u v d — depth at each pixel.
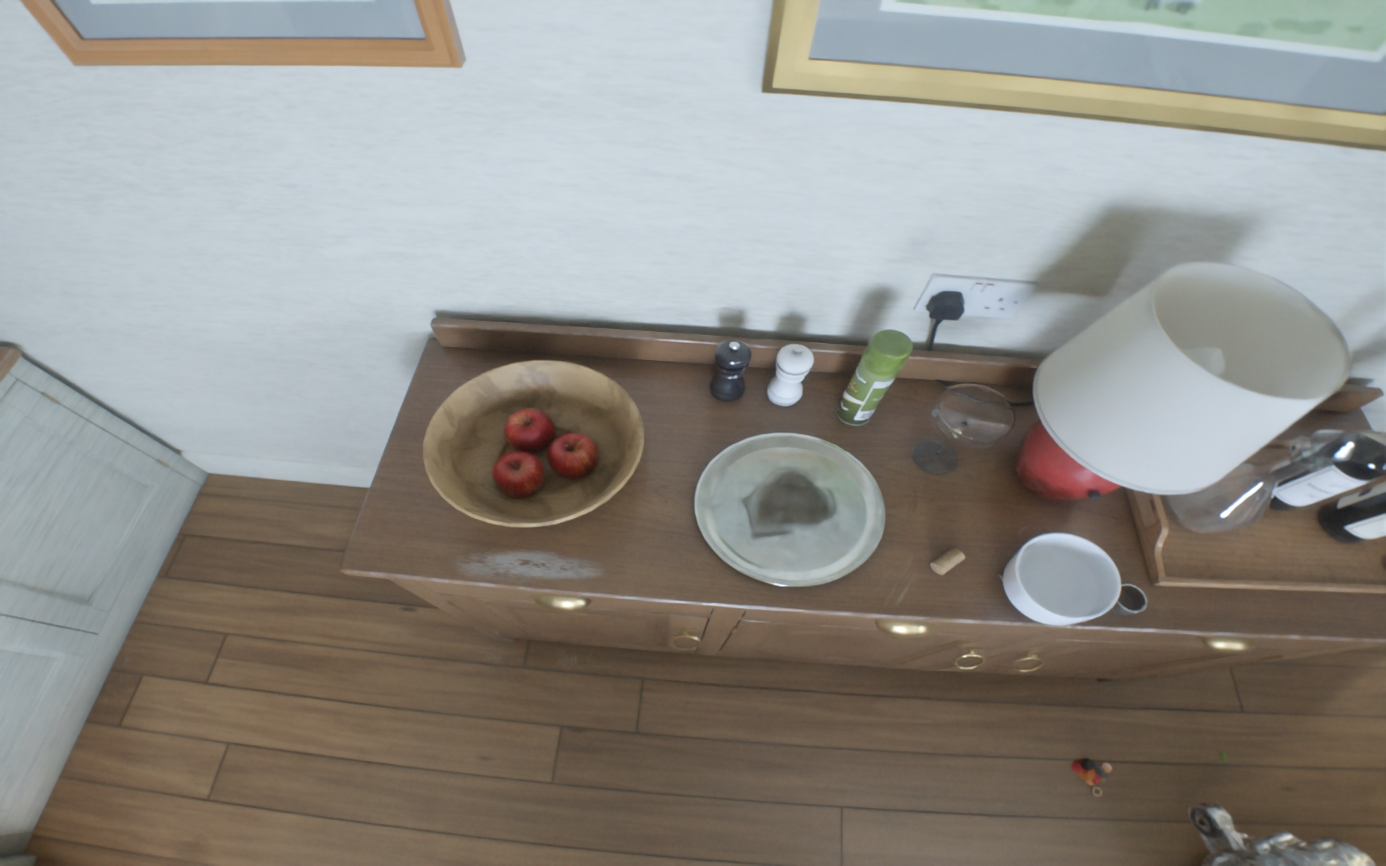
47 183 0.859
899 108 0.668
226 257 0.989
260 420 1.574
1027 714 1.586
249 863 1.386
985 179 0.742
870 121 0.686
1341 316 0.889
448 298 1.049
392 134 0.752
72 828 1.410
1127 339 0.665
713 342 1.041
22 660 1.379
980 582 0.893
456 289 1.025
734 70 0.646
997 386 1.081
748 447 0.999
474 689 1.616
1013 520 0.946
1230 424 0.619
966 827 1.446
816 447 1.001
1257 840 1.284
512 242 0.914
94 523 1.554
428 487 0.969
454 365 1.095
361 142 0.766
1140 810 1.458
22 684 1.380
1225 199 0.727
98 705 1.566
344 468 1.810
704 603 0.878
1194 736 1.549
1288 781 1.485
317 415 1.516
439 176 0.809
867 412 0.996
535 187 0.816
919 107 0.664
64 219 0.928
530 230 0.889
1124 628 0.857
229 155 0.796
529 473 0.913
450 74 0.673
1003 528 0.939
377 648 1.668
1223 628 0.854
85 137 0.779
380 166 0.799
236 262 1.000
